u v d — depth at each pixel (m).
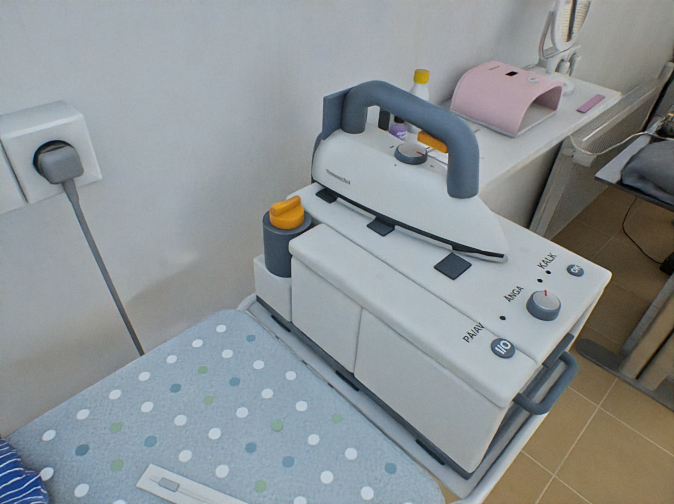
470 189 0.521
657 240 2.350
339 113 0.601
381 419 0.576
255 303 0.708
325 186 0.623
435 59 0.937
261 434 0.522
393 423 0.573
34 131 0.444
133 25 0.505
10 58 0.442
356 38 0.753
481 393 0.433
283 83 0.691
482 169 0.823
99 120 0.529
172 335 0.784
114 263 0.634
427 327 0.467
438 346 0.451
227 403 0.548
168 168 0.622
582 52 1.496
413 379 0.498
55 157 0.451
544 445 1.500
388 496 0.479
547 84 0.925
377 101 0.553
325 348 0.606
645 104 2.079
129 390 0.554
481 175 0.808
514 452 0.548
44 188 0.476
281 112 0.716
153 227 0.651
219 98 0.626
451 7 0.891
